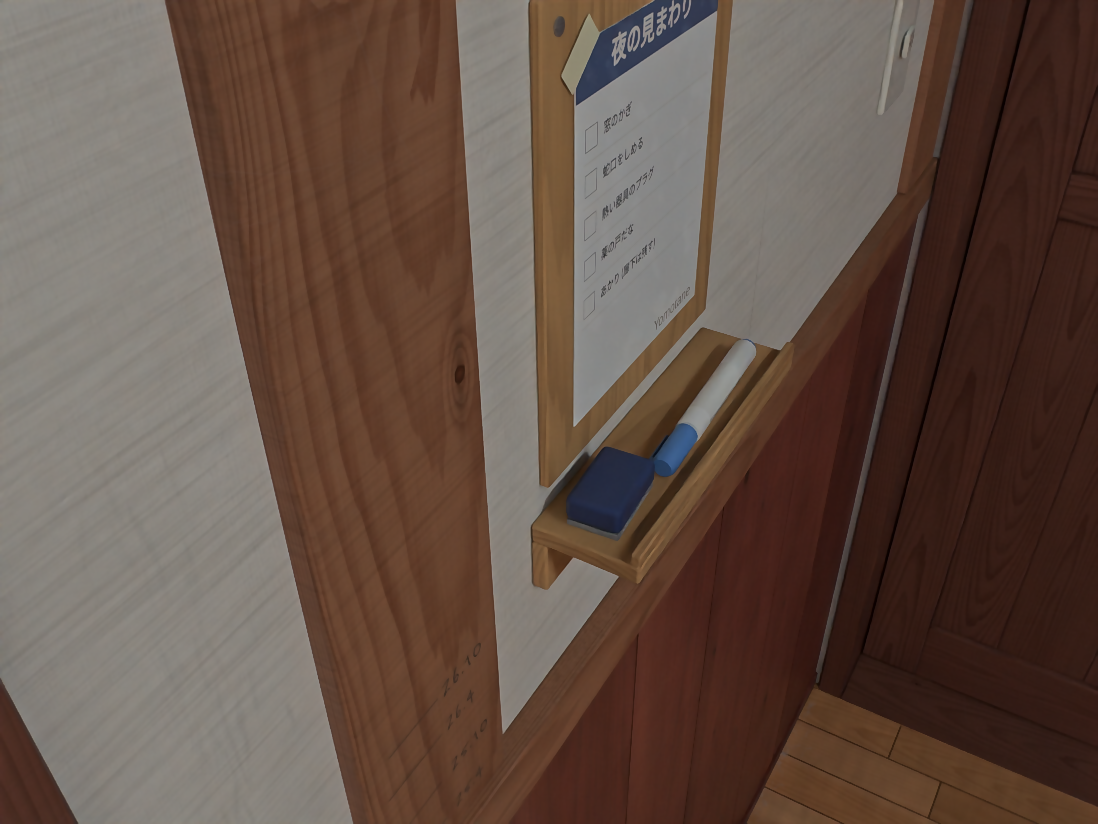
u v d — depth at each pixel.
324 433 0.356
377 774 0.470
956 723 1.777
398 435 0.397
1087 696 1.676
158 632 0.332
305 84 0.296
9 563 0.272
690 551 0.797
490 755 0.584
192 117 0.279
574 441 0.564
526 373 0.503
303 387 0.339
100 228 0.265
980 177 1.298
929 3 1.023
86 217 0.261
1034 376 1.441
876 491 1.541
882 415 1.466
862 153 0.966
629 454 0.575
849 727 1.775
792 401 0.945
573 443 0.564
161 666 0.338
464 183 0.383
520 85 0.418
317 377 0.343
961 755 1.728
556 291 0.489
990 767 1.708
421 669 0.476
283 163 0.299
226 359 0.321
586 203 0.486
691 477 0.578
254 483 0.351
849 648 1.744
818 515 1.331
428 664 0.480
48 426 0.270
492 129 0.411
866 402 1.387
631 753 0.876
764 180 0.733
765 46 0.651
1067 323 1.376
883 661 1.871
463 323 0.414
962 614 1.732
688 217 0.605
